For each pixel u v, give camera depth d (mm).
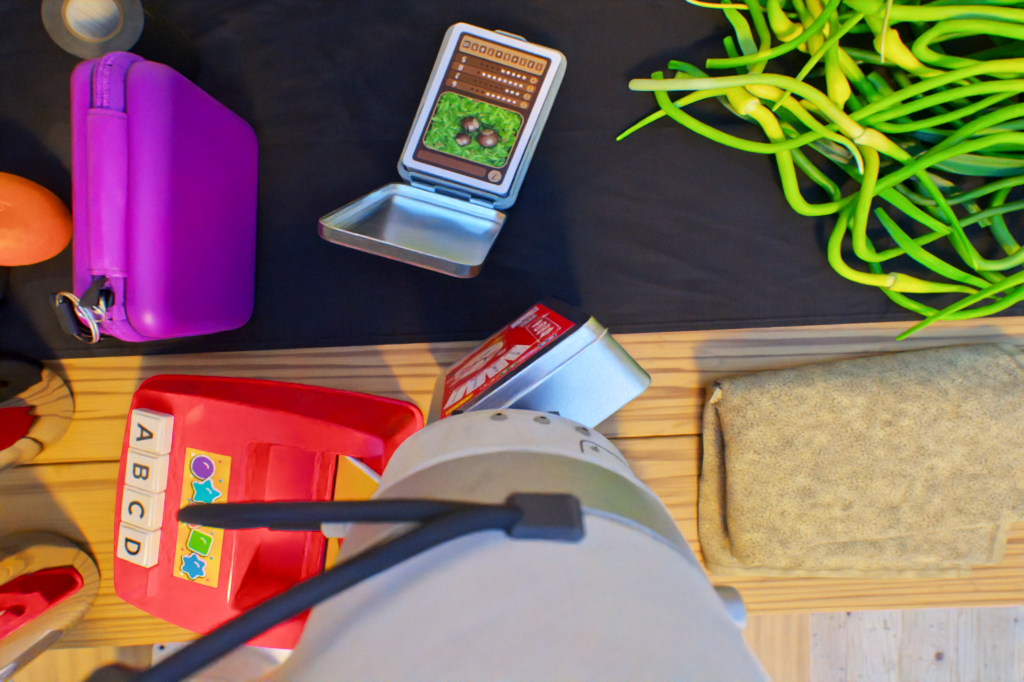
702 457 333
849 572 336
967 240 300
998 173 292
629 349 325
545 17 302
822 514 306
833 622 1306
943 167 296
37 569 300
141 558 291
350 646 63
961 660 1319
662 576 73
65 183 309
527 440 132
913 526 307
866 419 294
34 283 315
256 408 277
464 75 281
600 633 57
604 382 204
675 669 54
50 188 310
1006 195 305
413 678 55
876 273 314
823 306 321
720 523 327
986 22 253
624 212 314
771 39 305
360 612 69
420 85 306
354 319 320
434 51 304
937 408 291
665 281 319
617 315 321
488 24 302
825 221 316
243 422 279
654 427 331
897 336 309
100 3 263
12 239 269
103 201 209
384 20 302
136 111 211
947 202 295
